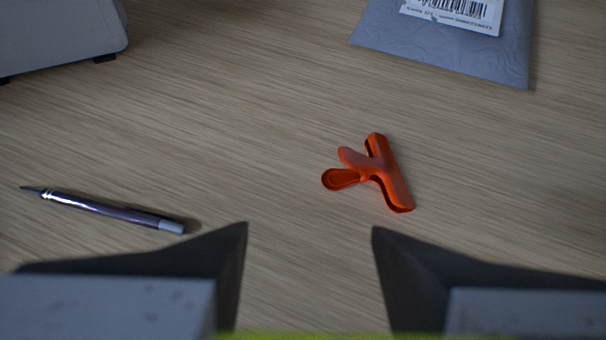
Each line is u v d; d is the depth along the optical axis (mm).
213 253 86
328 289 271
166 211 302
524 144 349
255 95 376
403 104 374
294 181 321
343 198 313
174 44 416
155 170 324
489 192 319
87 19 355
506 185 324
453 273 78
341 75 394
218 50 412
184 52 409
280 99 373
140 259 79
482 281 75
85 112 358
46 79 381
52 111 358
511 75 378
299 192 315
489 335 58
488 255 288
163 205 305
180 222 291
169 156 332
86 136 342
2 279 65
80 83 379
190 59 403
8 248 282
